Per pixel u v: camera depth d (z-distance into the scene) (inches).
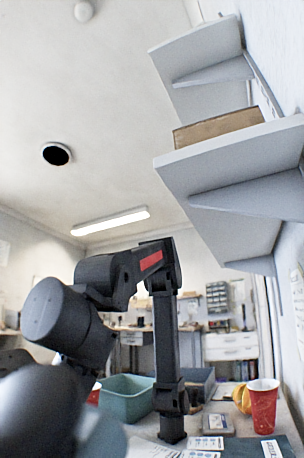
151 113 65.16
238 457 10.12
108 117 65.93
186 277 132.04
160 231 151.12
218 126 11.15
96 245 175.69
